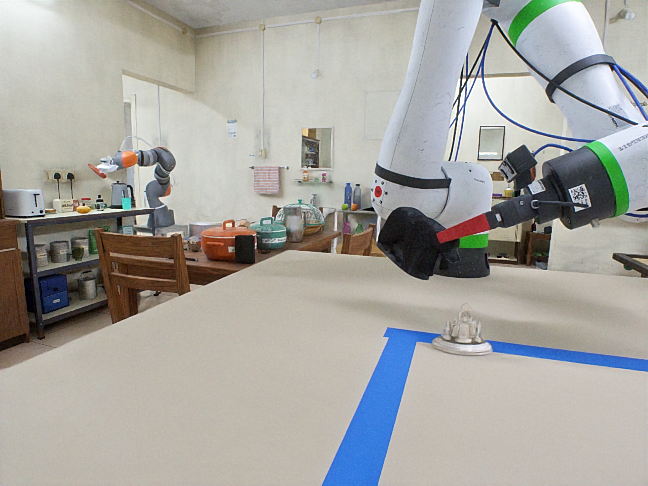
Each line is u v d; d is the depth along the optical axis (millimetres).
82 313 3085
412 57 681
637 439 308
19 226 2786
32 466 268
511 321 583
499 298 700
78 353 449
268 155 4369
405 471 276
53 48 2908
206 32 4396
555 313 621
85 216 2815
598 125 590
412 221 596
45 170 2916
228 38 4316
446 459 288
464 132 5519
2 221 2281
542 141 5203
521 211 492
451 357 461
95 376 398
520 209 492
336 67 3964
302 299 676
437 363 445
